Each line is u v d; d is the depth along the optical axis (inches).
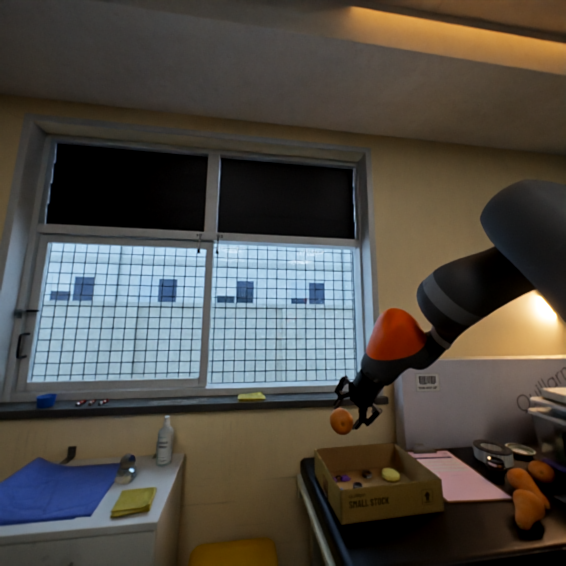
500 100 50.87
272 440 47.63
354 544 26.49
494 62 43.62
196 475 45.08
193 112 54.55
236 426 47.16
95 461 41.70
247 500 45.57
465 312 21.40
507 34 45.05
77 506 31.72
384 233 57.31
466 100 50.94
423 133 60.22
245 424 47.42
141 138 55.43
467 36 43.68
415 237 58.23
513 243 16.67
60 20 37.64
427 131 59.56
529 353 57.69
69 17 37.24
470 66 44.02
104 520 29.81
